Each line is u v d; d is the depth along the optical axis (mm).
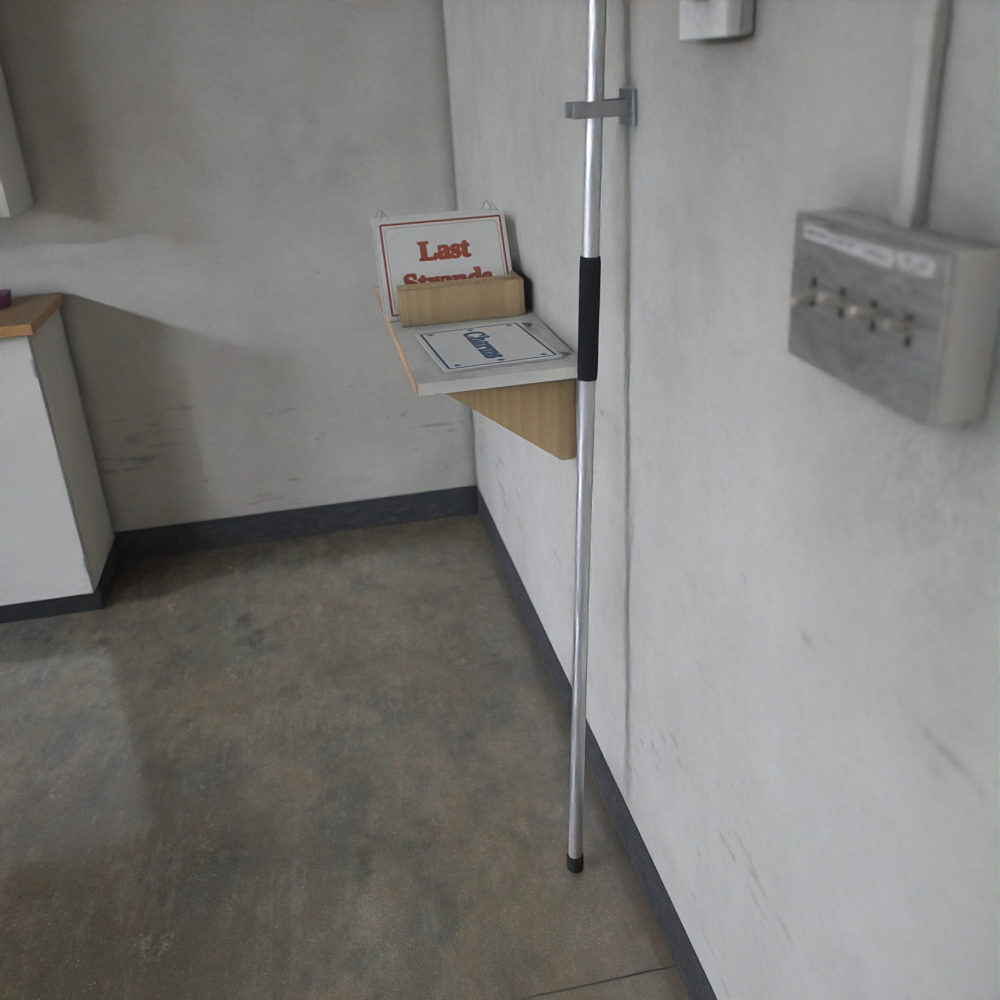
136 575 3028
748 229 1014
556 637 2288
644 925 1710
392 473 3195
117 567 3076
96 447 2969
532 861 1860
